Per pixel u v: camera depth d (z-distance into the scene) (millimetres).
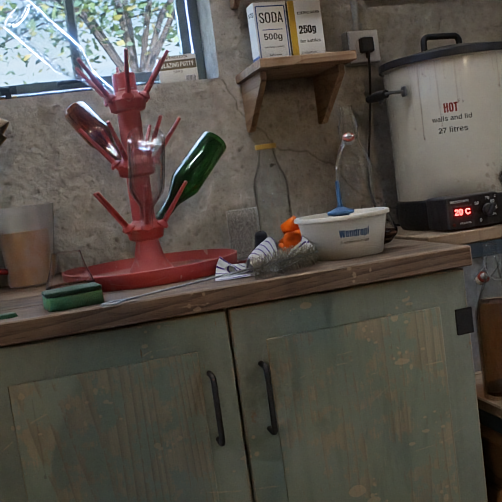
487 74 1701
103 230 1882
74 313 1222
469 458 1443
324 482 1367
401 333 1393
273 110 1979
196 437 1304
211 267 1467
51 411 1240
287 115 1989
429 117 1744
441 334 1414
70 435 1249
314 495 1363
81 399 1251
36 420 1234
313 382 1353
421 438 1413
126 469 1275
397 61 1775
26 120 1824
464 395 1434
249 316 1321
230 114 1950
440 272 1413
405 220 1857
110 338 1262
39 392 1234
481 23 2121
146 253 1559
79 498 1257
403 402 1400
